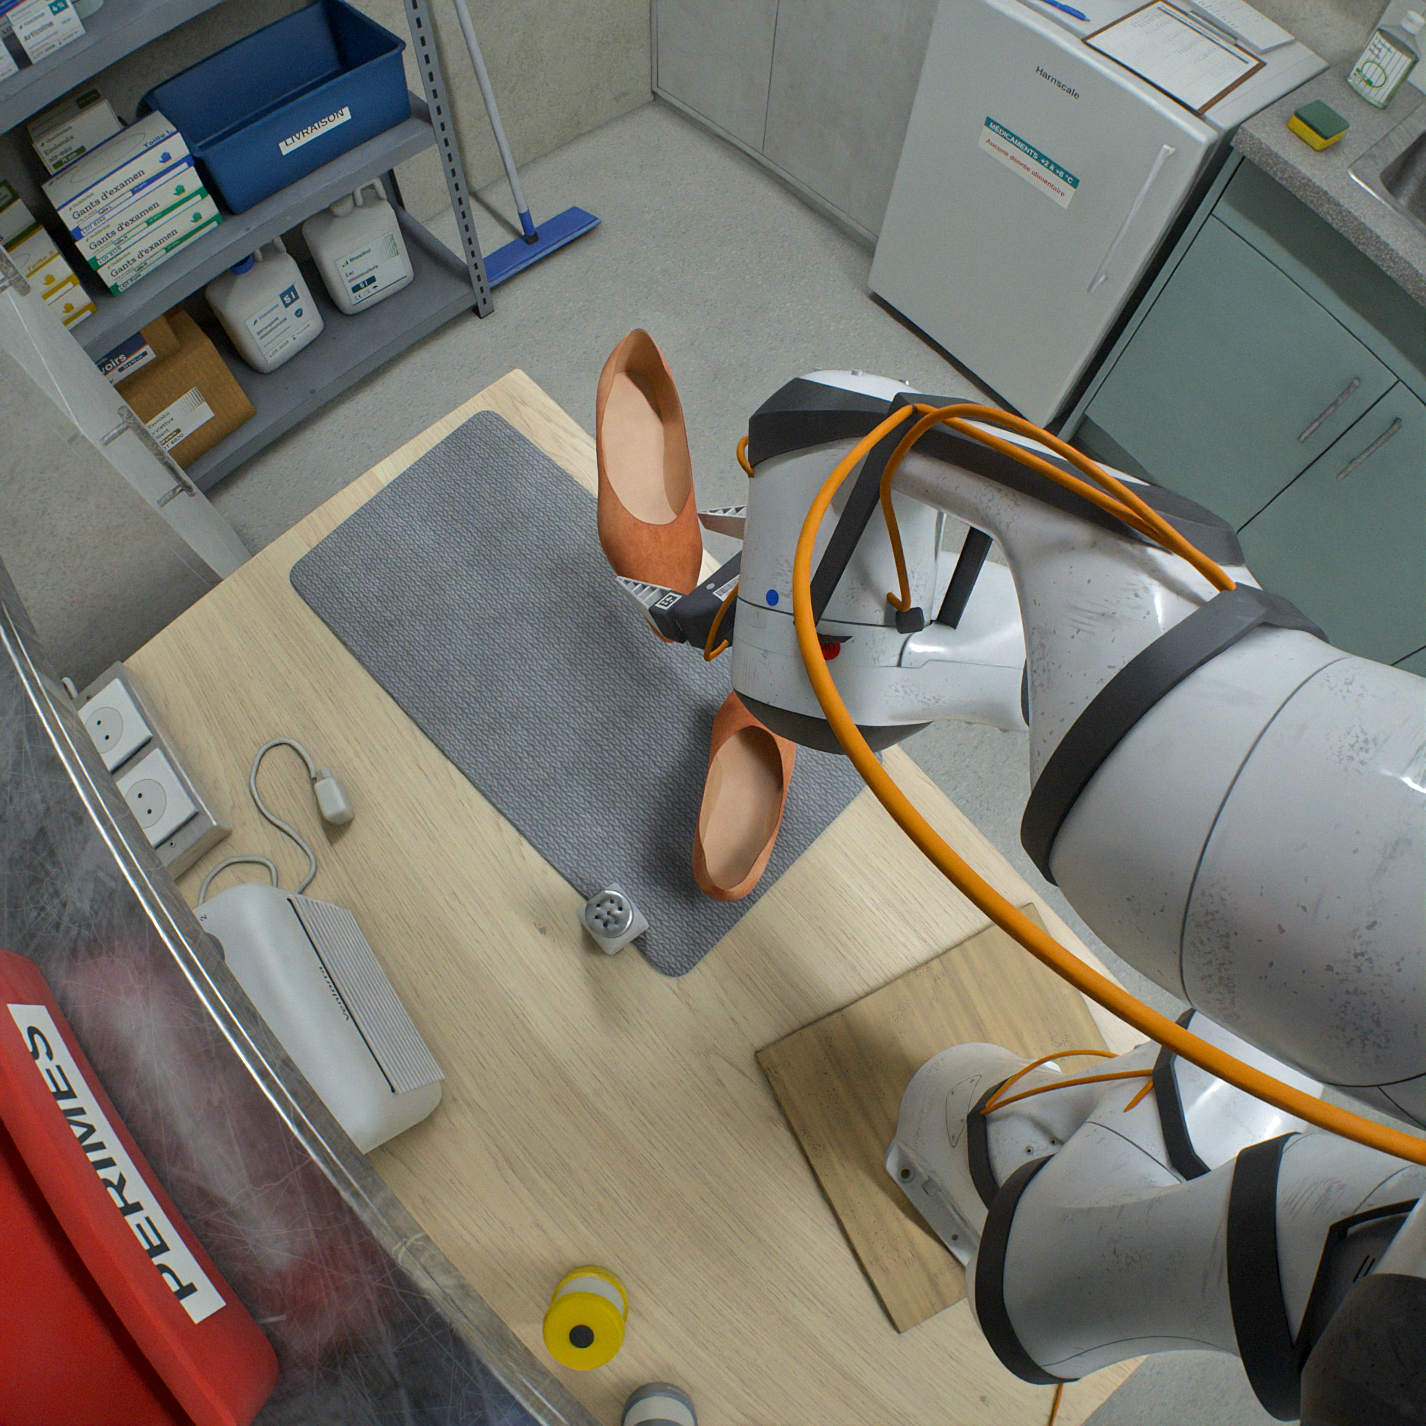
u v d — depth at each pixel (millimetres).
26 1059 208
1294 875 173
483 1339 233
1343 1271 243
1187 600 229
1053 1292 380
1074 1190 414
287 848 834
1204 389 1449
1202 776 200
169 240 1312
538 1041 784
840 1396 680
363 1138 564
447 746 867
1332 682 191
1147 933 214
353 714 879
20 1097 185
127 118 1329
